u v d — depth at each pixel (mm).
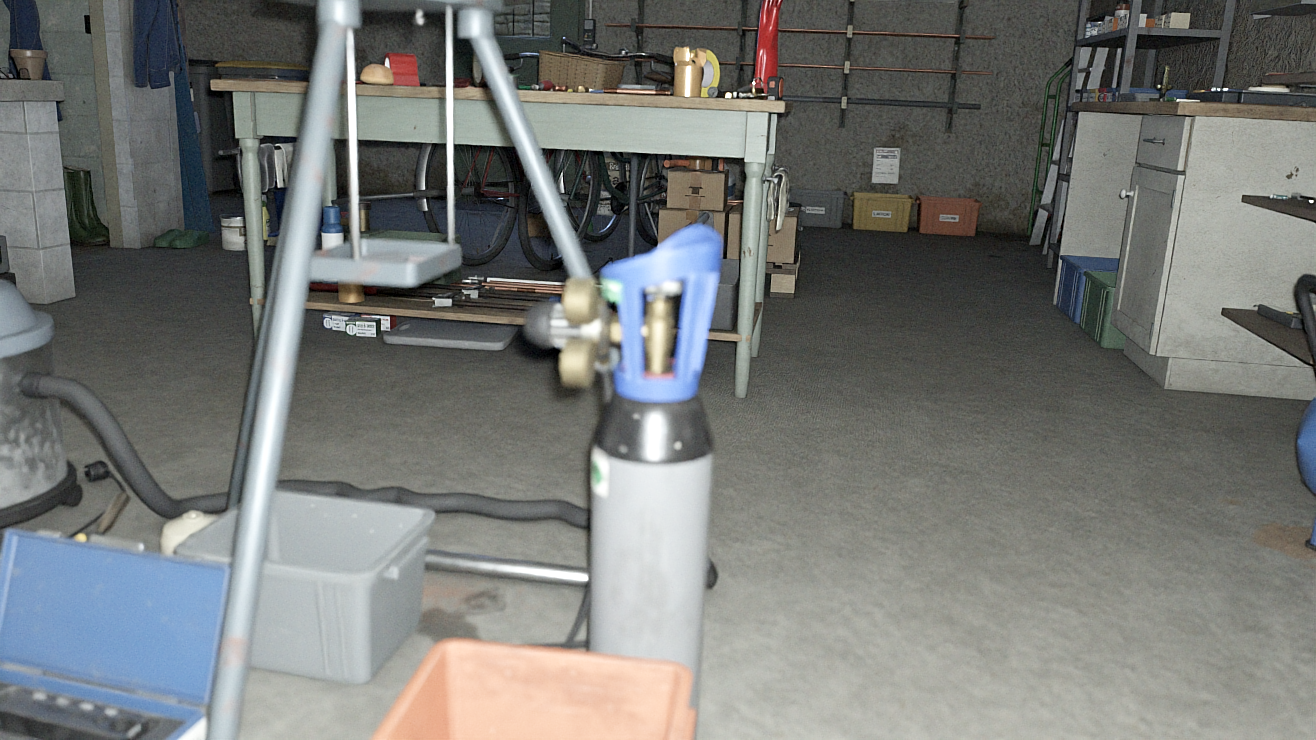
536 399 2717
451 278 3290
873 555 1859
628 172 6943
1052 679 1472
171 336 3219
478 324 3427
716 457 2335
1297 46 3470
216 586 1260
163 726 1220
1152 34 4105
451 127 1354
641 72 6938
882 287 4591
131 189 4757
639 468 1120
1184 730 1358
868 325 3791
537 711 1169
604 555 1170
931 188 6840
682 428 1127
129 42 4642
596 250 5325
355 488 1970
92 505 1931
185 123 5192
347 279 1280
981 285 4753
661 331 1133
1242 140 2868
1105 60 5552
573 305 1077
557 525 1934
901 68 6532
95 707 1249
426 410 2587
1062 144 5144
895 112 6762
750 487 2163
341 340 3255
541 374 2959
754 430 2536
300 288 1113
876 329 3729
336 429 2417
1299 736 1351
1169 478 2313
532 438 2412
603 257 5107
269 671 1413
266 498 1077
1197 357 3037
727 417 2631
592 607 1212
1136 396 2981
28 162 3461
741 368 2782
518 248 5288
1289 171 2868
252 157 2869
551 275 4551
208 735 1036
